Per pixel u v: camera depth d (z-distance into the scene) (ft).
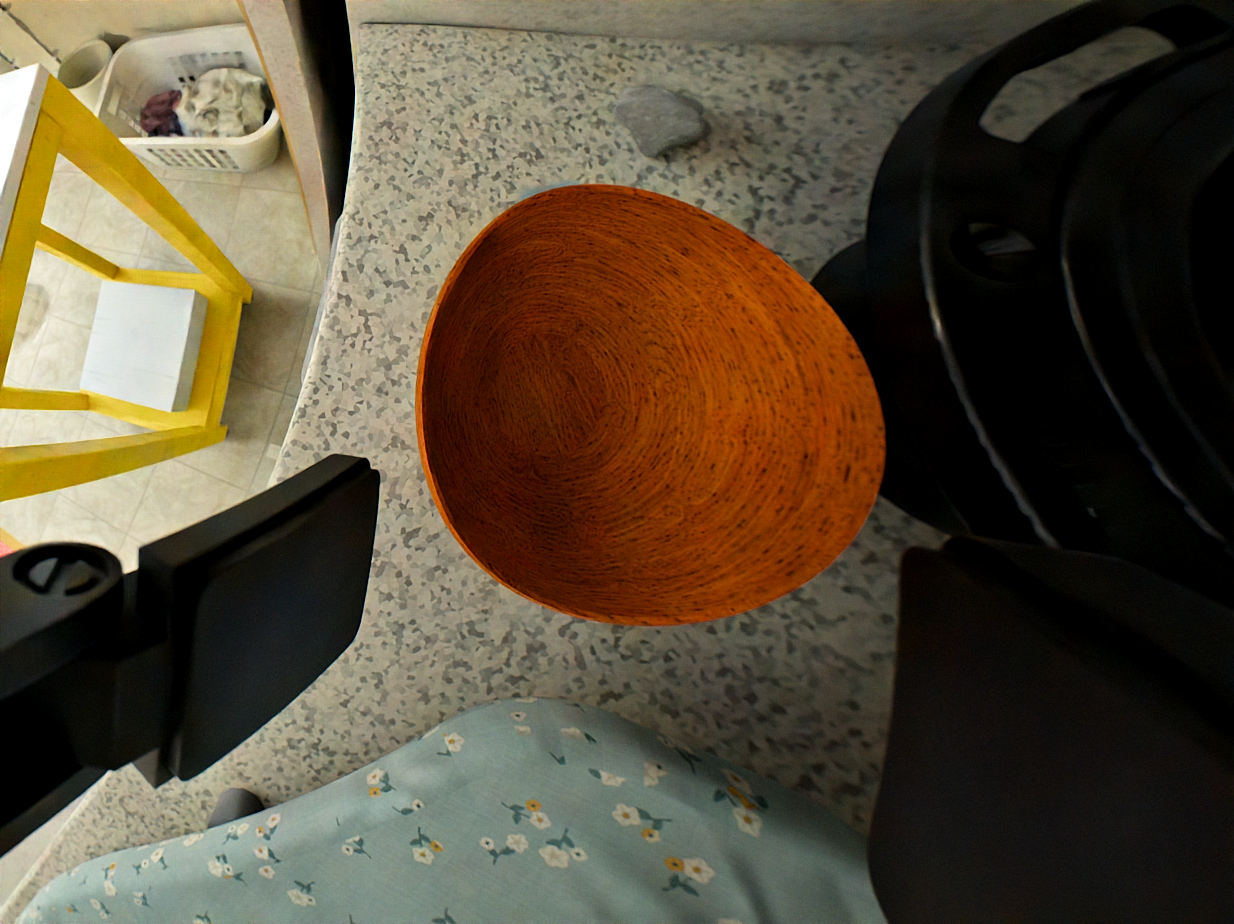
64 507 3.757
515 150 0.372
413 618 0.310
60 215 4.847
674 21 0.209
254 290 3.283
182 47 3.537
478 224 0.397
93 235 4.480
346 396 0.465
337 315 0.502
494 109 0.397
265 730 0.350
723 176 0.181
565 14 0.308
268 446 2.851
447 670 0.258
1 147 1.132
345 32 1.471
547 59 0.344
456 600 0.287
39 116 1.169
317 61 0.916
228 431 3.084
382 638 0.323
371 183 0.509
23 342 4.663
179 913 0.191
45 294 4.661
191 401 2.892
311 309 2.945
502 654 0.228
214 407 2.808
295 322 3.000
